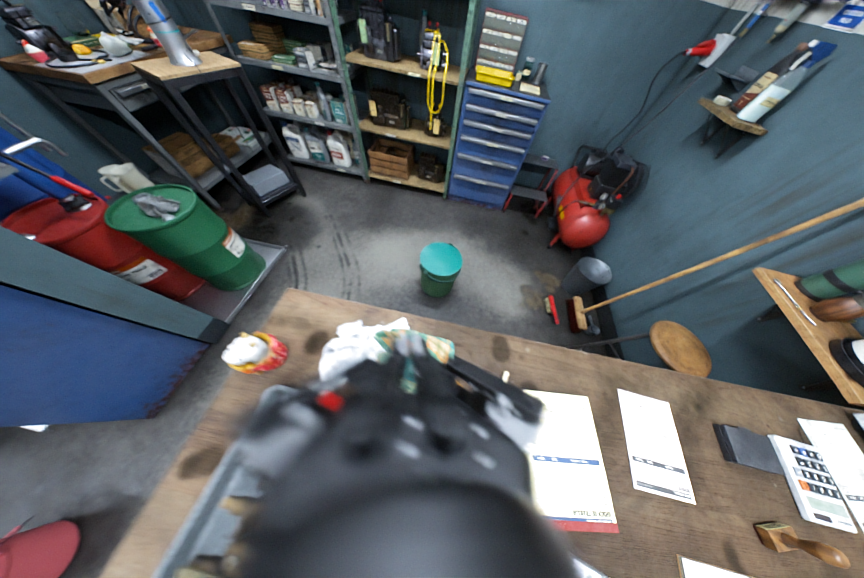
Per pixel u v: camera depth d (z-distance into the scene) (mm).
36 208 902
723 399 432
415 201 2121
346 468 53
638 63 1384
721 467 364
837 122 701
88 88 1031
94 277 721
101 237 924
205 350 1200
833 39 735
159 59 1077
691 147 1206
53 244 824
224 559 140
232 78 1899
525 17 1276
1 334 583
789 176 799
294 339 390
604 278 1600
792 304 618
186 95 1718
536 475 319
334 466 54
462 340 430
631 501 325
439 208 2111
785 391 707
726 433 379
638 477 342
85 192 820
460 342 427
